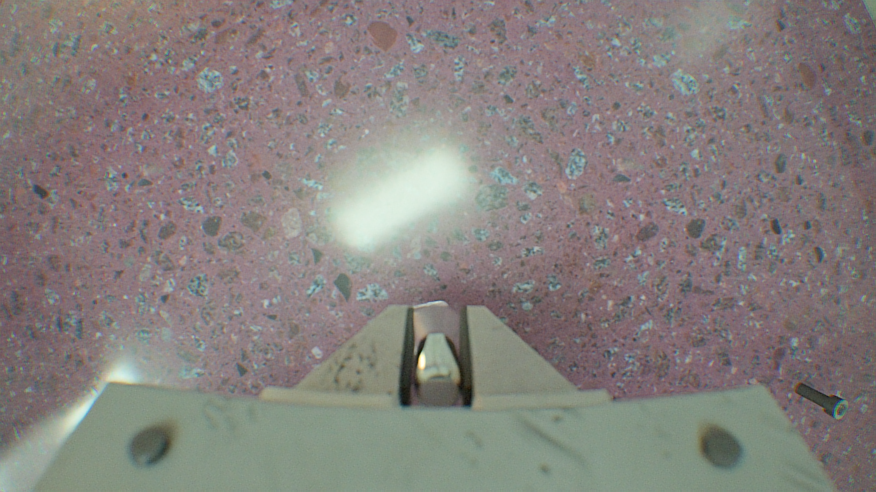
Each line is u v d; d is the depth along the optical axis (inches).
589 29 11.44
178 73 11.46
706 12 11.38
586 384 12.17
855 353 12.21
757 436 2.00
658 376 12.17
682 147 11.69
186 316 11.99
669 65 11.51
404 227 11.82
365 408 2.29
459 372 3.81
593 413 2.26
